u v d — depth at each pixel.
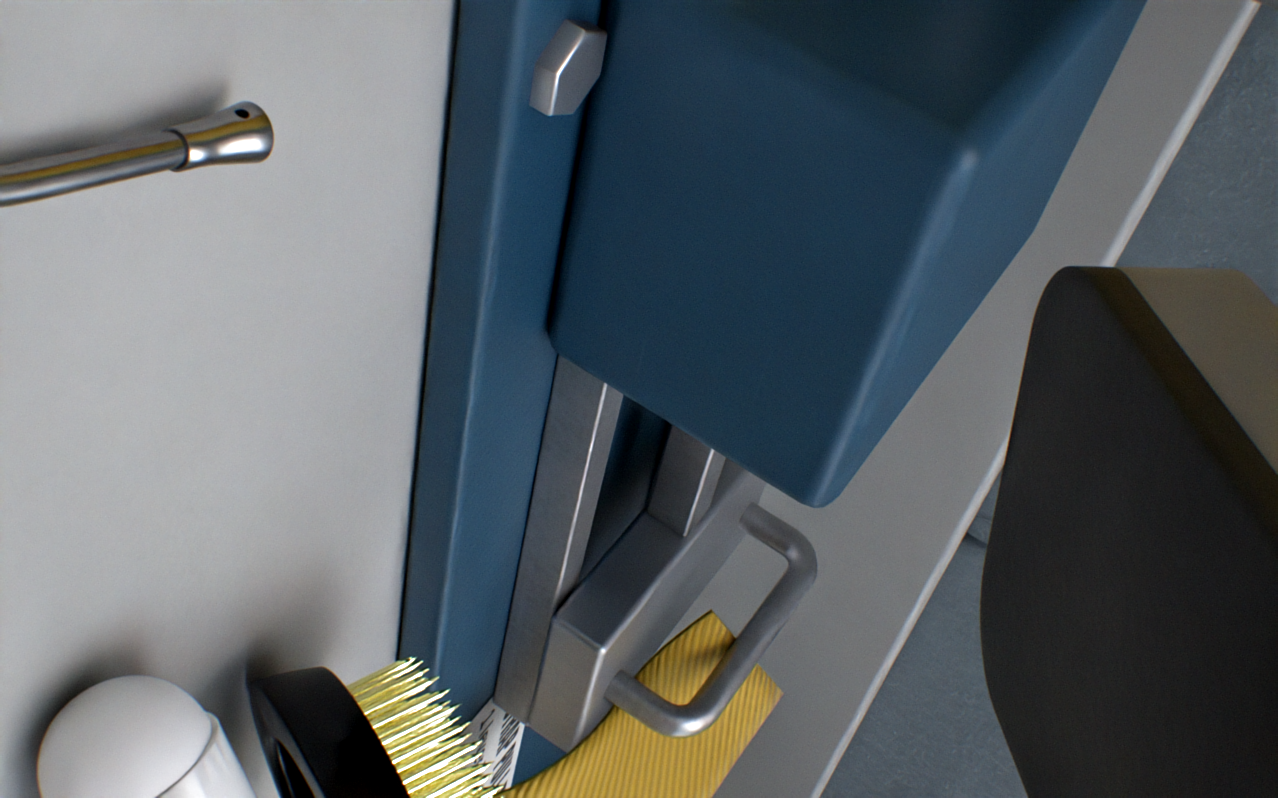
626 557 0.377
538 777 0.383
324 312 0.242
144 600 0.241
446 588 0.330
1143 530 0.056
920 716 0.605
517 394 0.301
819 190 0.235
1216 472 0.050
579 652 0.365
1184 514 0.052
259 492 0.256
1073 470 0.063
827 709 0.596
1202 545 0.051
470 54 0.229
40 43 0.158
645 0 0.232
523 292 0.275
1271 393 0.054
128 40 0.169
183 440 0.225
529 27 0.223
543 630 0.376
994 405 0.457
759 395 0.269
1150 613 0.055
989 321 0.439
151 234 0.192
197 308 0.210
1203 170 0.402
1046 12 0.241
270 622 0.288
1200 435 0.051
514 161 0.242
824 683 0.587
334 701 0.270
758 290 0.254
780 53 0.225
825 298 0.247
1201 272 0.062
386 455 0.295
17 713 0.225
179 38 0.176
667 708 0.383
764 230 0.246
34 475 0.197
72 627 0.226
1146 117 0.375
